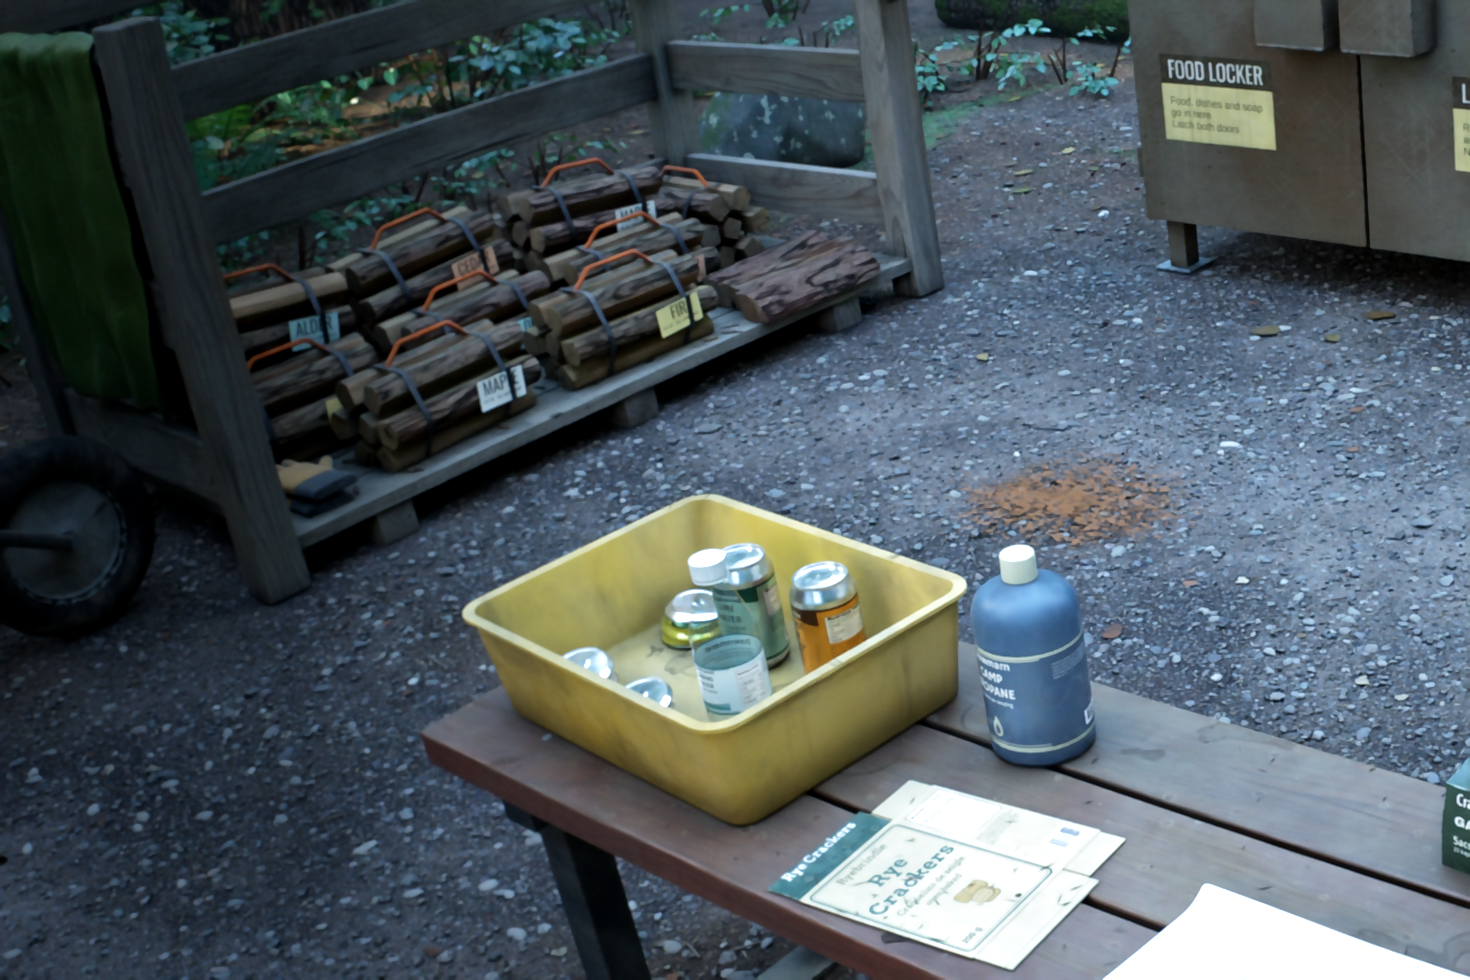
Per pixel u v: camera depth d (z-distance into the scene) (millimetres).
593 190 4074
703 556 1660
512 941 2242
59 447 2945
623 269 3849
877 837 1617
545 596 1870
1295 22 3849
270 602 3114
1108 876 1557
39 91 2947
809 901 1536
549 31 6467
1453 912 1488
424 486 3360
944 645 1788
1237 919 1487
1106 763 1714
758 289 4020
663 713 1598
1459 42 3772
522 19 4247
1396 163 3971
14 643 3042
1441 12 3766
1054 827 1620
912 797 1673
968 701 1826
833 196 4459
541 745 1785
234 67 3652
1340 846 1578
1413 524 3168
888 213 4337
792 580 1802
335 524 3210
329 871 2388
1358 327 4051
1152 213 4388
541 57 6599
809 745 1672
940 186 5309
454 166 5640
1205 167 4250
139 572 3109
